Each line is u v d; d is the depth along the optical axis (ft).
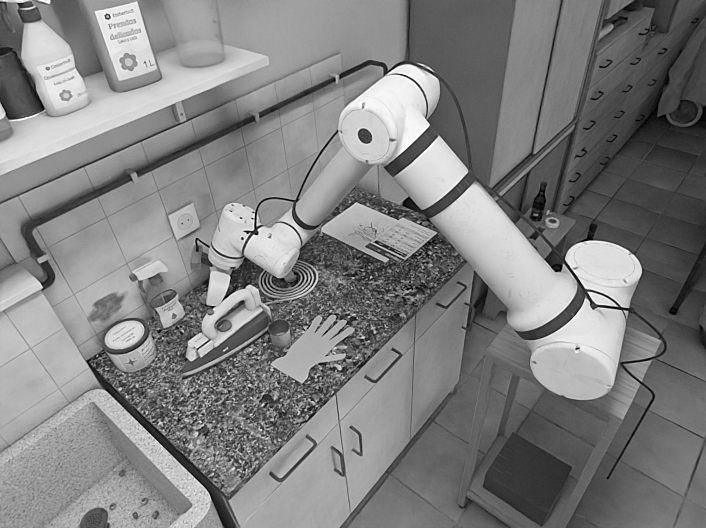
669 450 6.730
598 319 3.280
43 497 4.237
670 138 12.980
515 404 7.360
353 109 2.936
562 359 3.284
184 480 3.685
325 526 5.529
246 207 4.646
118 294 4.544
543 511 5.424
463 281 5.812
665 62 12.240
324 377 4.313
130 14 3.177
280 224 4.643
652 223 10.386
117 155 4.023
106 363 4.537
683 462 6.599
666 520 6.076
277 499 4.380
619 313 3.463
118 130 3.983
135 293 4.681
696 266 8.190
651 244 9.892
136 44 3.280
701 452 6.695
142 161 4.209
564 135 8.454
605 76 8.811
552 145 8.173
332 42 5.385
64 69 3.040
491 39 5.611
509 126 6.698
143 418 4.189
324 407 4.372
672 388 7.440
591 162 10.506
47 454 4.109
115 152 4.015
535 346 3.358
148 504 4.468
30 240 3.673
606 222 10.481
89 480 4.548
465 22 5.698
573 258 3.767
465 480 5.831
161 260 4.759
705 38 12.153
